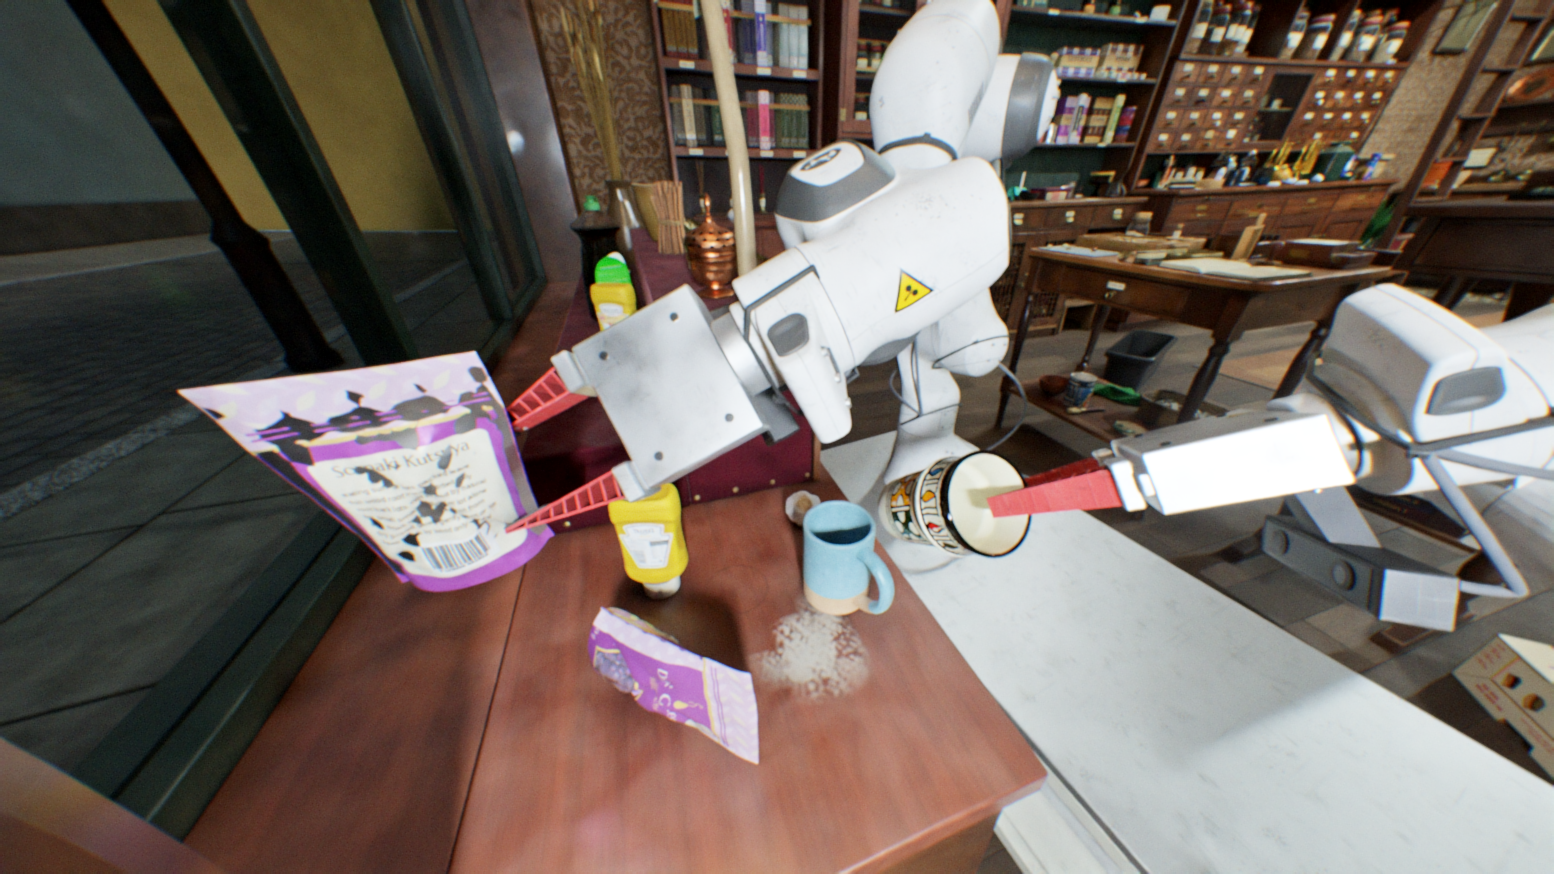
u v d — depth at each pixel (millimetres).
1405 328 244
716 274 758
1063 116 2837
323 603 513
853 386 2484
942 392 845
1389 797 505
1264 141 3289
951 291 278
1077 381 1728
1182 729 553
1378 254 1268
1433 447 250
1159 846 460
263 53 606
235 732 405
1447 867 460
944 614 688
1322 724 565
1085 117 2891
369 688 454
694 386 289
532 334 1455
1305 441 271
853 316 269
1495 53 3981
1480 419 246
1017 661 623
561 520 630
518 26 1761
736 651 483
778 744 405
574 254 2152
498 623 515
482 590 556
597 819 361
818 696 442
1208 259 1342
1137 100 2928
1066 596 720
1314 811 490
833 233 284
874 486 973
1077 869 593
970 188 265
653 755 398
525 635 501
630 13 2029
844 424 262
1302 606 1226
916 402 853
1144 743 539
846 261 267
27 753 145
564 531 640
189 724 396
